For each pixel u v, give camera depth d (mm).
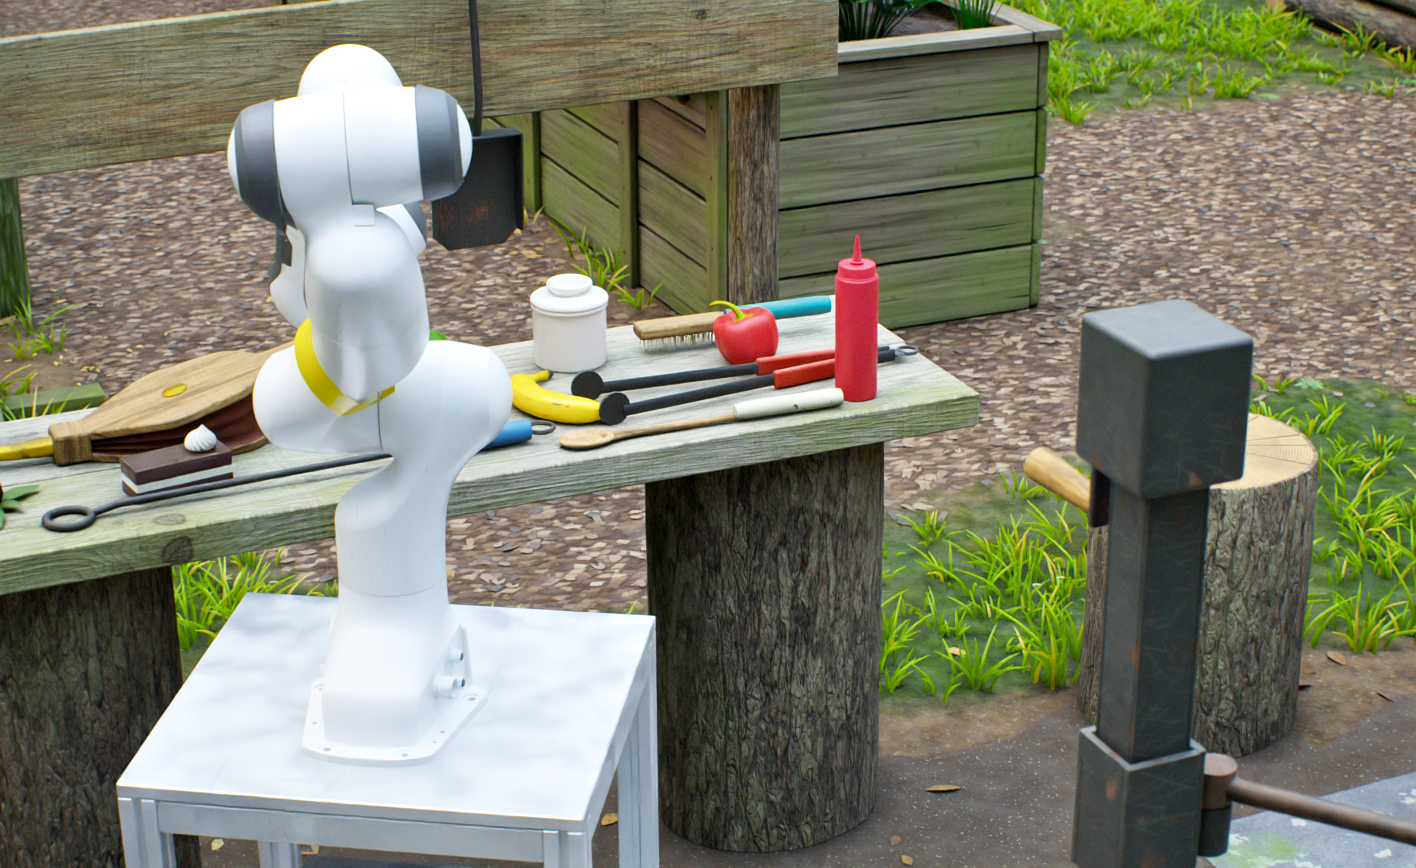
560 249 5918
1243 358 1730
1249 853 3479
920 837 3533
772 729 3433
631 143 5539
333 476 3056
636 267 5647
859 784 3541
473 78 3274
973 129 5319
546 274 5752
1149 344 1714
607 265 5771
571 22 3337
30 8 8343
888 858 3483
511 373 3367
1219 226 6069
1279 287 5659
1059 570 4266
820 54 3497
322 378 2505
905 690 3932
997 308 5495
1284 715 3766
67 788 3037
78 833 3062
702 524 3338
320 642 2865
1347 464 4738
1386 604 4192
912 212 5329
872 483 3384
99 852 3078
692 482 3324
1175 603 1807
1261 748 3746
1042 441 4841
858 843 3520
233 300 5612
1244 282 5690
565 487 3103
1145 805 1850
